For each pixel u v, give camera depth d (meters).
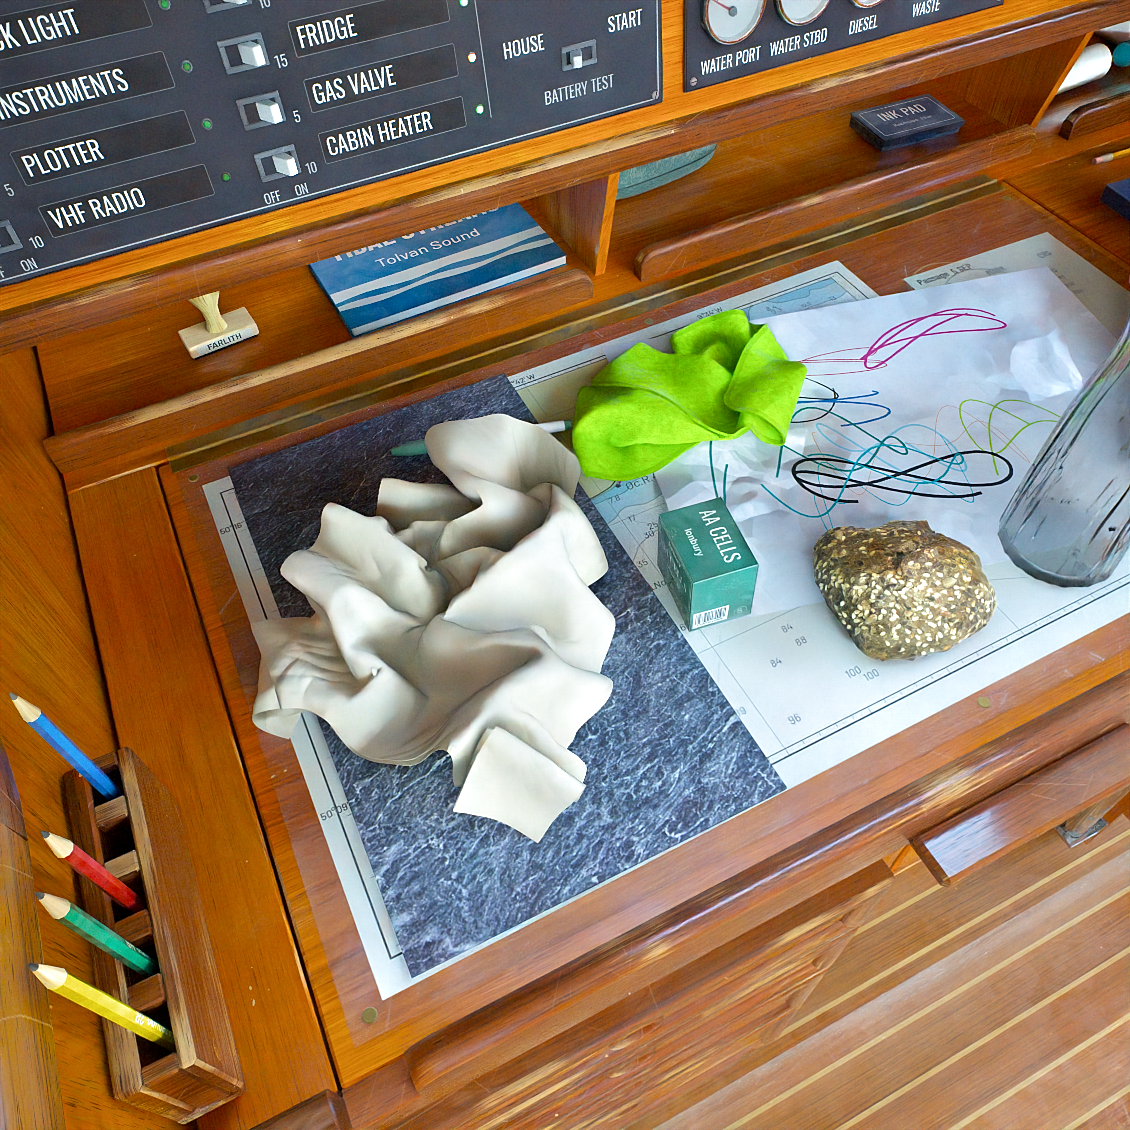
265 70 0.535
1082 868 1.345
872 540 0.614
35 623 0.528
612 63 0.622
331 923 0.509
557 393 0.764
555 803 0.510
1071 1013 1.229
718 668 0.599
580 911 0.508
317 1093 0.442
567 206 0.859
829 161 0.968
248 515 0.687
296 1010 0.482
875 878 0.631
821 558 0.624
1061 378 0.751
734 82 0.674
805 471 0.698
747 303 0.828
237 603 0.644
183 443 0.742
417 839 0.531
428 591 0.594
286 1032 0.476
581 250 0.868
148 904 0.424
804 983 0.808
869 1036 1.220
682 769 0.552
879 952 1.284
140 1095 0.383
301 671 0.565
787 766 0.556
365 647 0.575
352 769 0.559
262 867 0.529
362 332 0.819
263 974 0.494
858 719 0.573
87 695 0.570
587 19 0.596
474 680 0.563
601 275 0.861
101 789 0.456
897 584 0.585
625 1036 0.606
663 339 0.798
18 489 0.602
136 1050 0.388
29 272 0.548
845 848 0.499
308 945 0.502
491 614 0.582
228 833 0.542
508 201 0.645
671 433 0.704
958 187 0.929
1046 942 1.284
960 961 1.273
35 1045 0.311
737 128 0.687
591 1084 0.723
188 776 0.565
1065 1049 1.203
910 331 0.793
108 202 0.543
